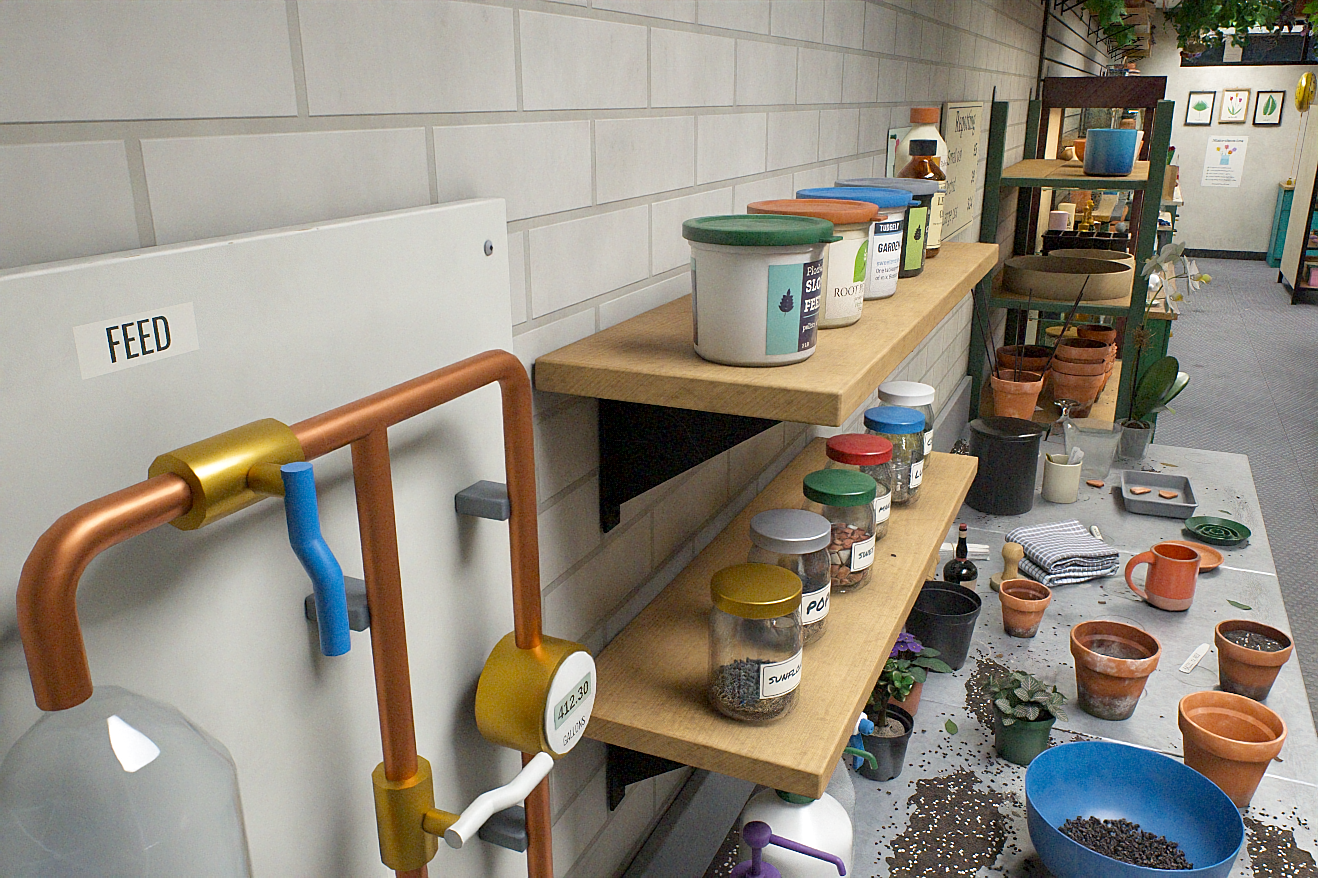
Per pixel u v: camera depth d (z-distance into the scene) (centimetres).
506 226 69.5
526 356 78.1
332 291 55.0
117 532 38.9
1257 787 143.7
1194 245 1217.3
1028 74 352.2
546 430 82.3
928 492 134.0
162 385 46.0
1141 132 296.5
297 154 54.5
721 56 105.2
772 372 73.9
